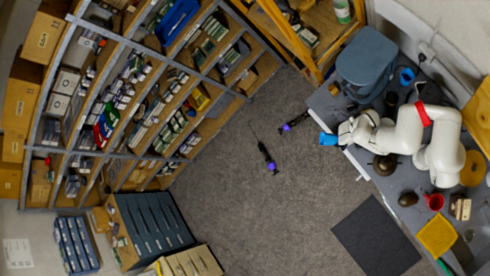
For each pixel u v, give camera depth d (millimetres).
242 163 2461
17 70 888
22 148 1199
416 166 921
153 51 1344
